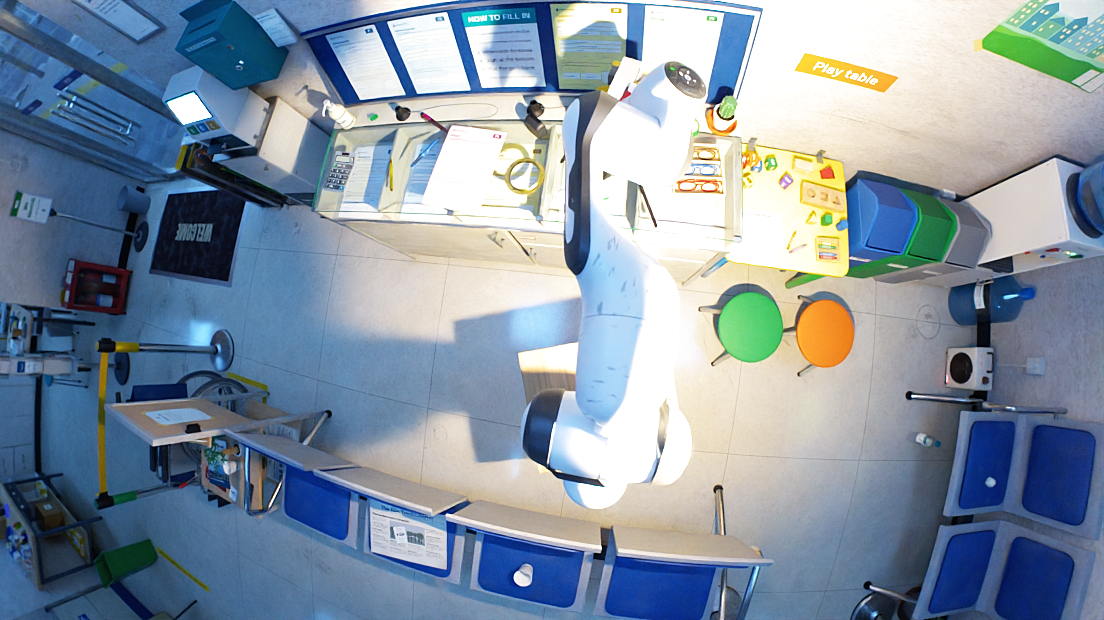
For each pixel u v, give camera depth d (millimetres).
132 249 2799
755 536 1644
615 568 1357
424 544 1482
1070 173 693
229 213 2498
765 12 767
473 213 1177
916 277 1432
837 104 1022
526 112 1192
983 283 1246
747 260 1360
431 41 1039
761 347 1514
